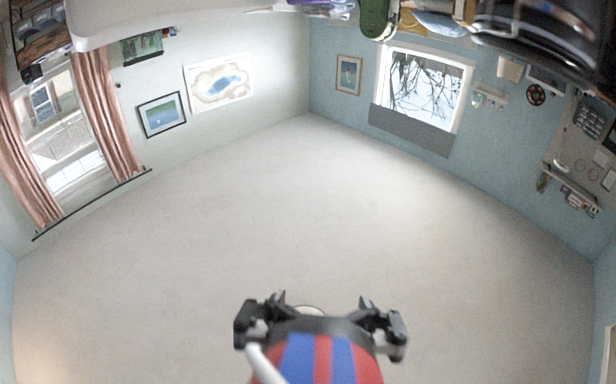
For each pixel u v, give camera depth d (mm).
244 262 1682
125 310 1244
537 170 1679
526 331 1023
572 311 967
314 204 2186
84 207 1839
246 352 96
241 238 1862
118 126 1887
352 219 2035
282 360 81
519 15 72
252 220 2022
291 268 1653
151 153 2377
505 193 2085
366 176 2531
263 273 1614
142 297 1356
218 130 2935
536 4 59
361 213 2092
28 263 1270
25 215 1281
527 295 1253
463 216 2025
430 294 1432
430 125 2496
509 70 1307
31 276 1173
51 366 654
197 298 1418
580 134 1132
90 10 196
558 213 1577
